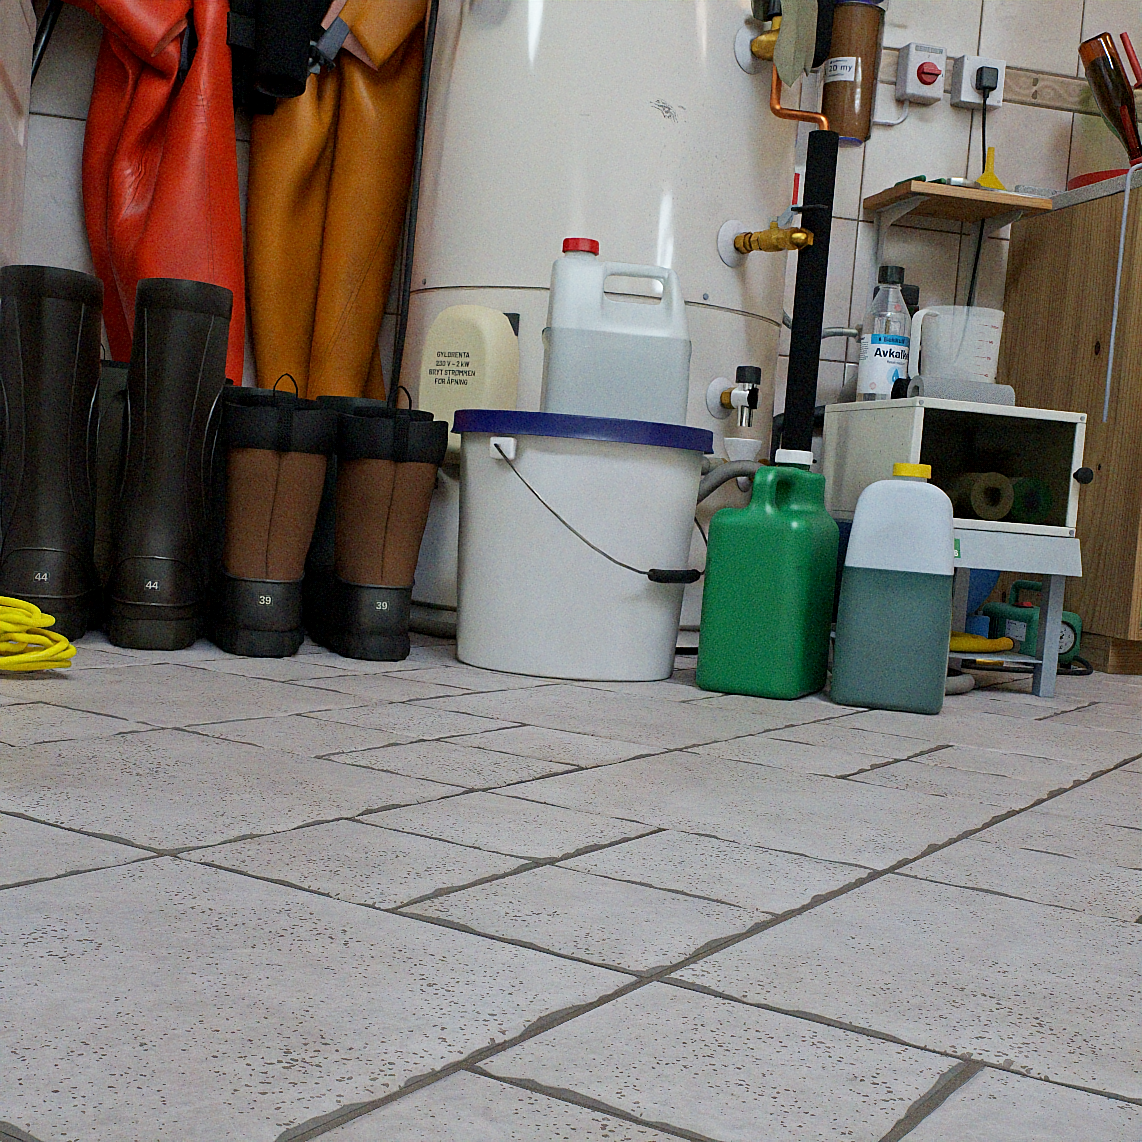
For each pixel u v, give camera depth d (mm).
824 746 1550
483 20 2299
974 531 2102
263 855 929
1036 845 1146
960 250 3010
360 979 716
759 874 984
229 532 1919
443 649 2151
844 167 2943
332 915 815
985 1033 712
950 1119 606
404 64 2683
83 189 2576
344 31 2592
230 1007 665
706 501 2327
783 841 1088
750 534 1890
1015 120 3017
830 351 2961
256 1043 626
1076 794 1384
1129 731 1864
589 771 1300
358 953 754
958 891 982
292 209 2621
